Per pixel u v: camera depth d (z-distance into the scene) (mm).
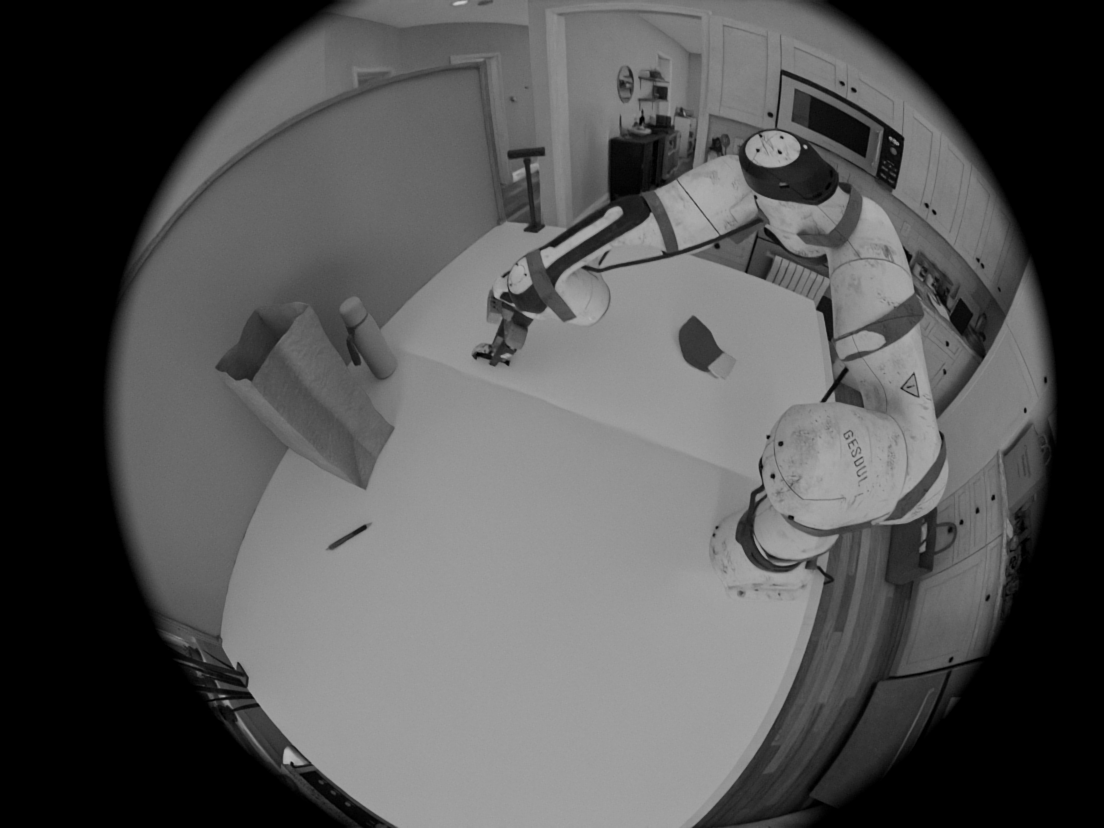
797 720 750
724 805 461
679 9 646
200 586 258
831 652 940
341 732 256
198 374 314
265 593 411
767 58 658
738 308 858
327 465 523
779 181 236
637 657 418
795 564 359
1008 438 404
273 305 399
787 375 721
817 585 450
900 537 1116
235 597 371
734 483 579
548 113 1717
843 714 657
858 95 494
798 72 629
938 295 1071
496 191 1062
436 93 567
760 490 306
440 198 847
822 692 812
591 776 280
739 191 332
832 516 204
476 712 356
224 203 218
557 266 442
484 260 1018
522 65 2622
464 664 408
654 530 540
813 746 583
